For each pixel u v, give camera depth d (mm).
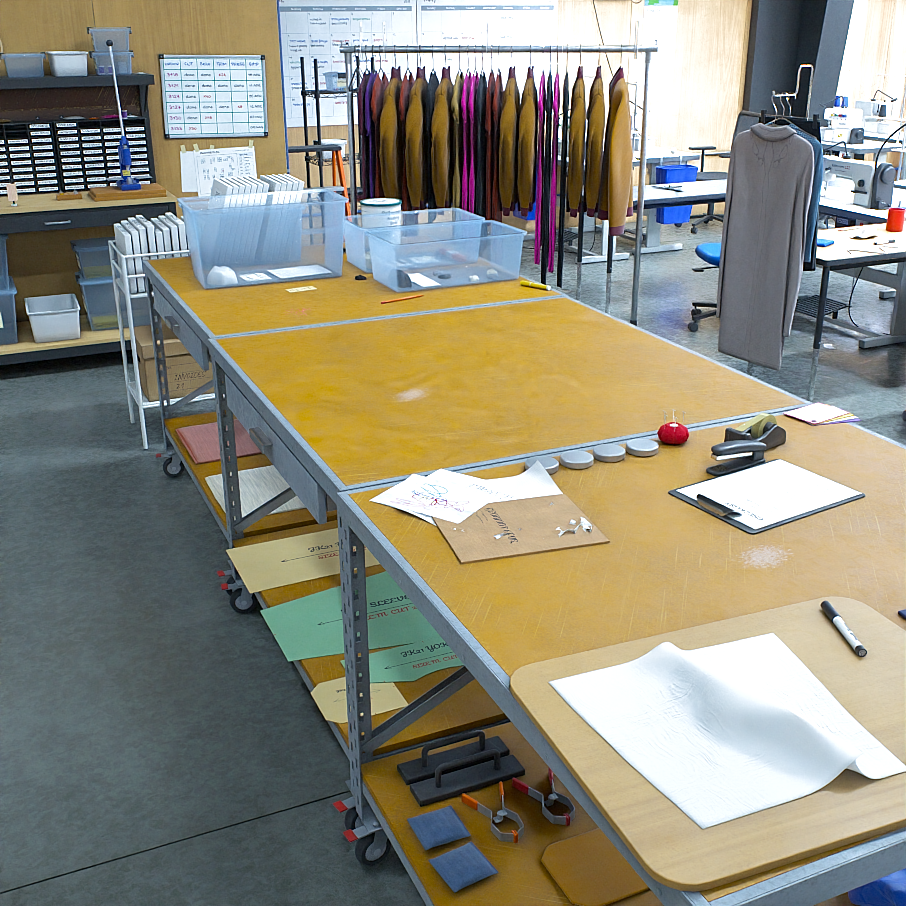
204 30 6118
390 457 2343
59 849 2525
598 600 1768
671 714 1456
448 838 2170
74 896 2390
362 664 2334
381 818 2294
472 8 8695
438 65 8740
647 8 9333
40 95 5871
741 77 9961
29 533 4068
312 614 3017
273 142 6488
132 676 3184
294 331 3277
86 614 3515
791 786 1320
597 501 2126
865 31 10355
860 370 5852
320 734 2923
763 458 2305
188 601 3589
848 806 1289
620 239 9261
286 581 3193
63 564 3836
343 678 2725
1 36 5718
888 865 1256
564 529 2001
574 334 3229
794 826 1258
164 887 2414
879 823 1262
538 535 1978
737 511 2069
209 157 6364
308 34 8241
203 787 2725
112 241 4818
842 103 9983
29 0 5715
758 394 2714
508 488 2184
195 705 3049
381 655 2817
